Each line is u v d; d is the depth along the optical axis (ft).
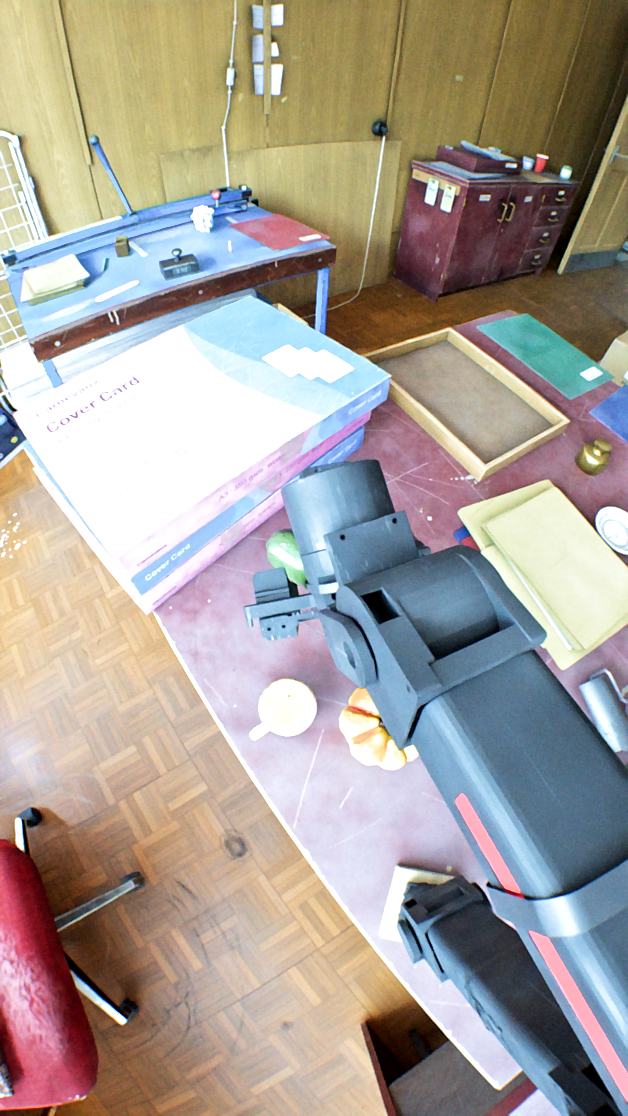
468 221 6.801
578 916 0.282
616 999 0.230
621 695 1.664
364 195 6.746
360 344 7.203
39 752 3.578
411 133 6.200
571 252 9.271
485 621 0.542
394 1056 2.312
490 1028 0.565
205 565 1.966
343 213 6.820
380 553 0.731
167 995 2.559
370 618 0.527
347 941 2.909
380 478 0.797
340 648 0.642
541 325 3.432
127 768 3.595
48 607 4.388
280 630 1.153
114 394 1.839
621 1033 0.212
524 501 2.242
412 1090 1.568
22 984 1.421
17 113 3.278
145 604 1.780
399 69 5.098
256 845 3.325
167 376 1.914
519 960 0.636
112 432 1.708
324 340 2.114
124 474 1.589
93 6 2.781
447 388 2.792
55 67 3.114
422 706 0.569
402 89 5.419
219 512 1.695
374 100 5.394
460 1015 1.071
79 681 3.993
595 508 2.337
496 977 0.614
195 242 4.086
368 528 0.729
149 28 3.266
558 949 0.293
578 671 1.811
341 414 1.893
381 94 5.353
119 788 3.490
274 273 3.977
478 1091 1.341
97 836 3.238
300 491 0.772
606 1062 0.233
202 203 4.453
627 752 1.605
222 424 1.751
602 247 9.758
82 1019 1.454
